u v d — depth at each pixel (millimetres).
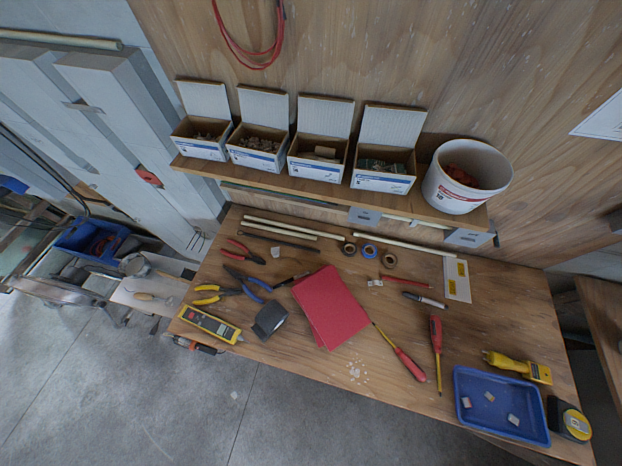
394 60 376
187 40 436
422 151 509
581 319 1079
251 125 533
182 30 423
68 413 1283
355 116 479
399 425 1224
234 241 842
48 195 1037
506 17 303
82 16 467
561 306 841
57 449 1207
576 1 276
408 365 625
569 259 696
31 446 1216
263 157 495
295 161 482
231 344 682
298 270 794
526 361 623
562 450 550
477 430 572
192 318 697
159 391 1325
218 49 435
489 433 568
